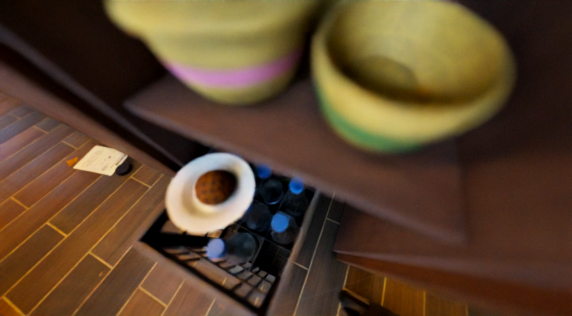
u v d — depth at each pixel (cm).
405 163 17.1
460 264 13.5
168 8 11.5
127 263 55.6
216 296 24.4
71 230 60.7
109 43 18.5
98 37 17.6
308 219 30.3
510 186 12.0
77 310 49.3
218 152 39.7
